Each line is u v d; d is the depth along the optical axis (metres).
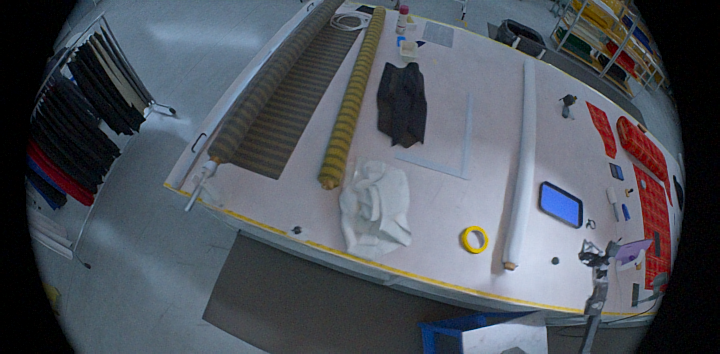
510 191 1.096
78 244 1.620
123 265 1.622
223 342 1.472
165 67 2.738
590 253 0.614
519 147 1.219
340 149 1.040
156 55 2.884
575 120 1.368
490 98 1.371
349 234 0.938
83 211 1.784
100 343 1.238
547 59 3.220
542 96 1.436
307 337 1.538
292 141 1.164
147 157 2.109
